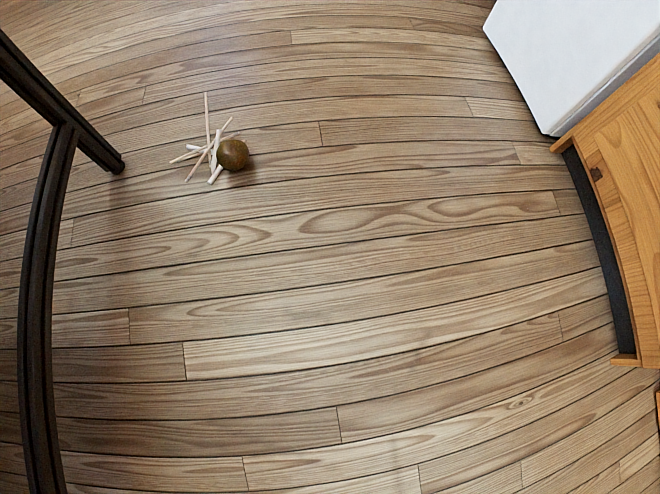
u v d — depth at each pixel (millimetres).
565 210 689
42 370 330
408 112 728
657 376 575
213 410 514
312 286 593
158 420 497
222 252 599
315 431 517
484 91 780
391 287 602
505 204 675
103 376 508
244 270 592
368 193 654
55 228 397
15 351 493
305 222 627
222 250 600
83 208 603
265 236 614
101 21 806
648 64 376
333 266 606
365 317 583
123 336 536
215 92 711
